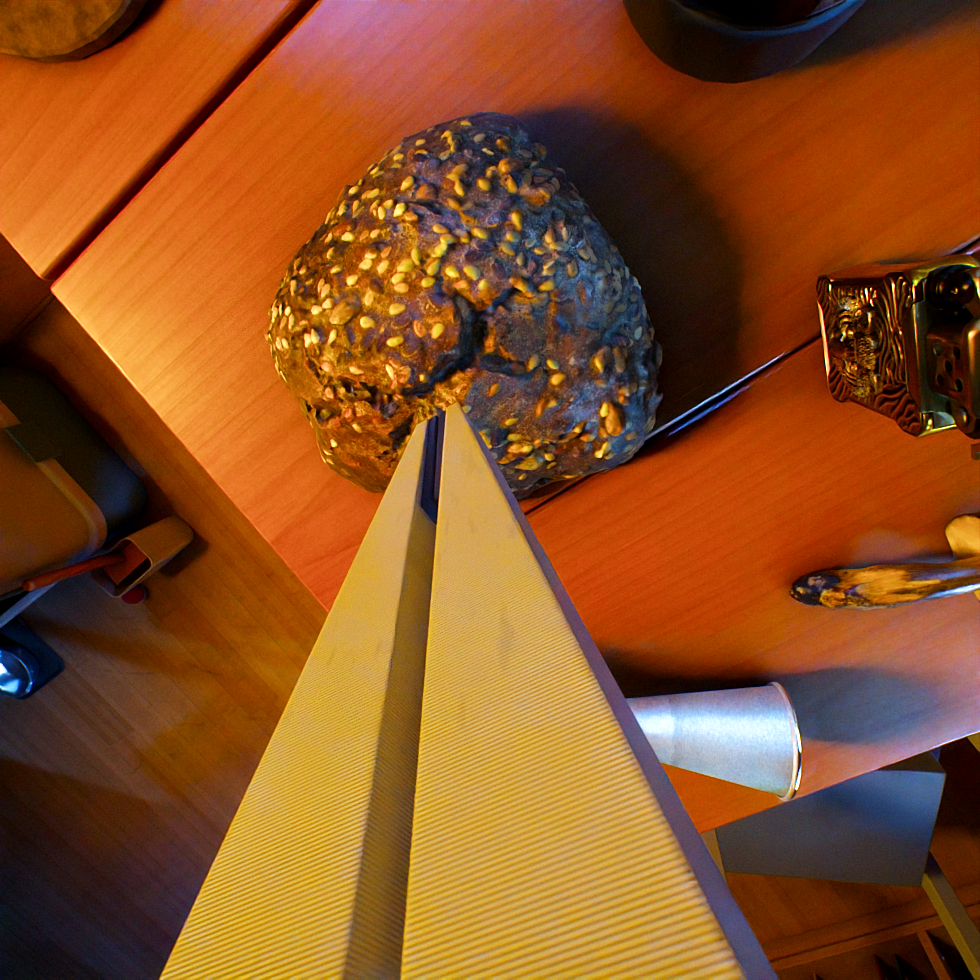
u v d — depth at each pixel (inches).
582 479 7.70
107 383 40.76
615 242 6.55
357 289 5.66
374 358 5.65
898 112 5.81
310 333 5.91
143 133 6.83
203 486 42.52
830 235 6.25
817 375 6.74
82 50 6.47
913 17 5.55
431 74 6.23
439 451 3.82
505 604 2.16
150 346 7.72
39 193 7.23
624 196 6.38
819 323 6.55
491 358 5.74
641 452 7.33
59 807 56.91
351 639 2.51
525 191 5.45
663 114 6.08
